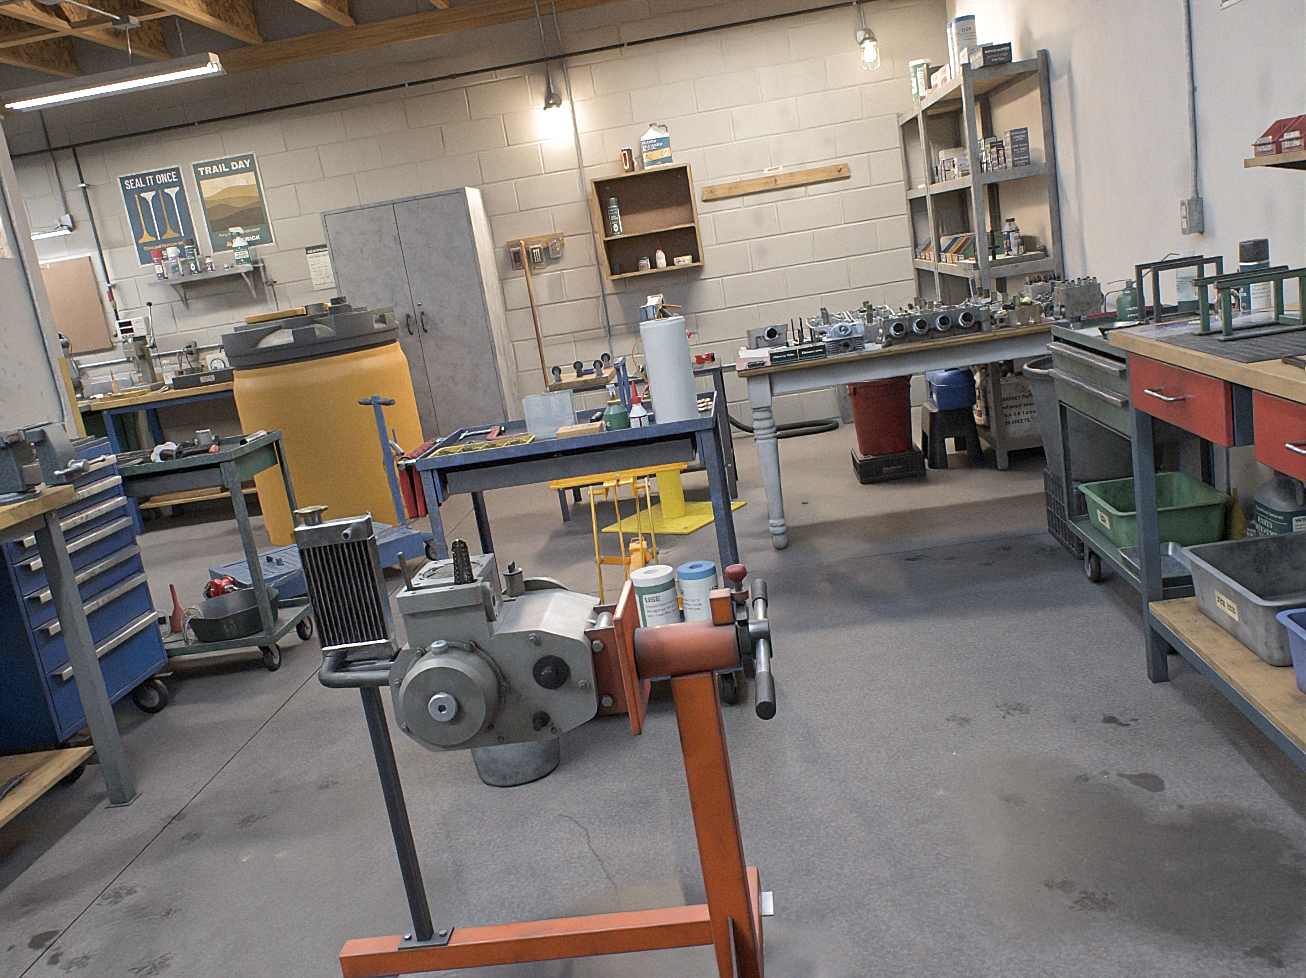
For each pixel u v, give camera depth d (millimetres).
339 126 7266
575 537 5393
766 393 4462
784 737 2921
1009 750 2661
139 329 7439
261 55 7164
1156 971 1852
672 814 2619
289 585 4838
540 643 1518
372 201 7358
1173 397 2348
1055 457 3959
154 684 3858
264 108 7275
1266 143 2533
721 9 6939
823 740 2868
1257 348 2132
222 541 6691
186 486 3961
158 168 7407
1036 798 2434
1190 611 2733
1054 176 5015
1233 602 2494
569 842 2569
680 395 2957
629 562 4529
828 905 2175
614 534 5328
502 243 7358
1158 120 3757
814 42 6943
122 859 2843
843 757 2760
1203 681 2851
